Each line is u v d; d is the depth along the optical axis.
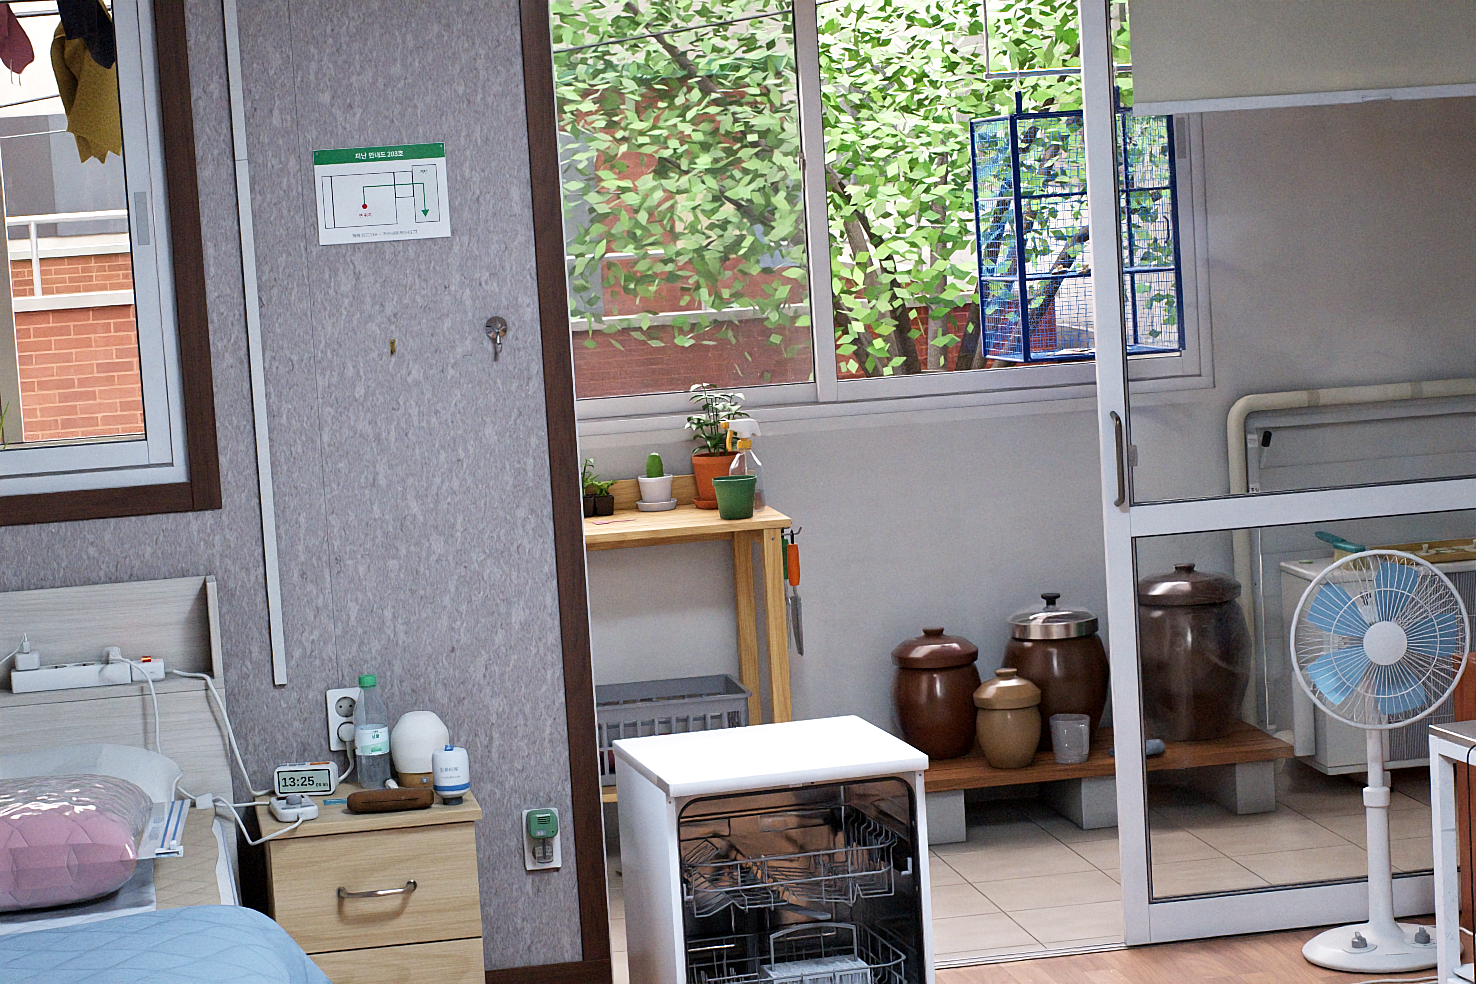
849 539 8.510
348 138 6.592
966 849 8.089
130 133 6.540
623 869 6.193
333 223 6.600
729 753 6.002
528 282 6.680
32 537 6.560
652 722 8.354
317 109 6.577
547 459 6.721
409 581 6.696
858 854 6.292
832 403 8.499
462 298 6.661
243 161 6.550
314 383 6.627
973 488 8.553
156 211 6.557
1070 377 8.591
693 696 8.479
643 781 5.961
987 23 8.199
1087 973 6.887
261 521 6.634
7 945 5.282
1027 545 8.592
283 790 6.571
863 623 8.537
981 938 7.227
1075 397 8.592
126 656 6.592
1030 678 8.324
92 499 6.567
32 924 5.547
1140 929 7.064
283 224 6.587
